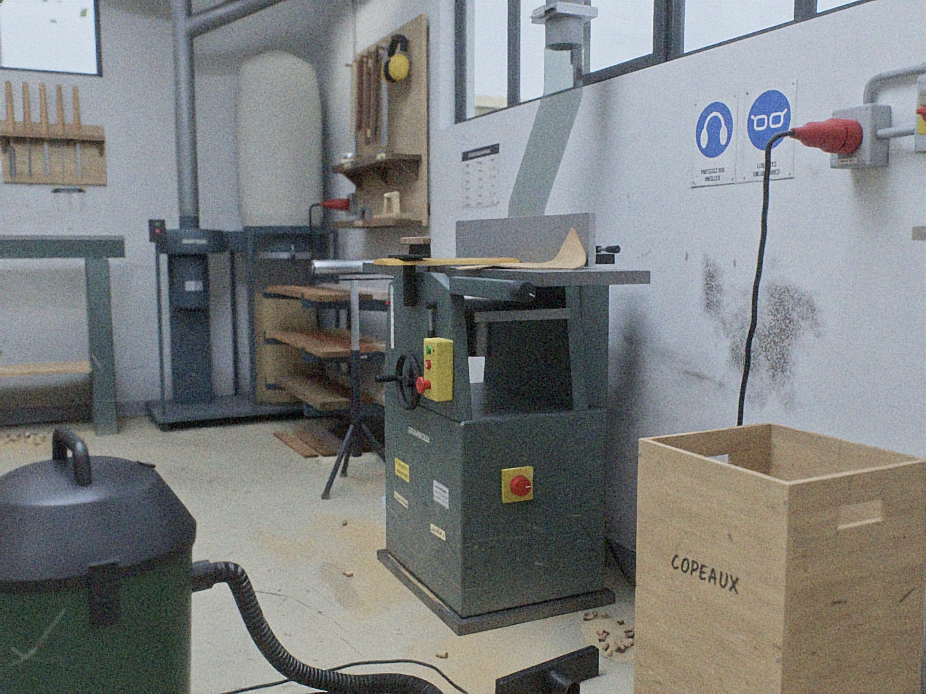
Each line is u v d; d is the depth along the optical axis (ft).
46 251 13.610
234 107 15.668
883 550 4.639
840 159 5.405
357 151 13.813
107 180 14.906
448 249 11.182
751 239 6.372
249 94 14.405
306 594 7.503
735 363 6.576
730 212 6.553
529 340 7.640
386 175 12.640
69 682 4.145
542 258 7.140
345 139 14.746
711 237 6.753
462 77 11.181
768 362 6.273
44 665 4.106
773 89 6.104
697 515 4.853
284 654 5.374
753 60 6.271
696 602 4.898
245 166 14.603
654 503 5.178
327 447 12.751
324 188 15.985
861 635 4.625
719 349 6.732
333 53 15.111
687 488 4.914
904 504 4.681
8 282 14.428
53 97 14.438
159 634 4.417
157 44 15.027
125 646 4.260
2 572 4.029
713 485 4.729
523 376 7.768
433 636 6.695
